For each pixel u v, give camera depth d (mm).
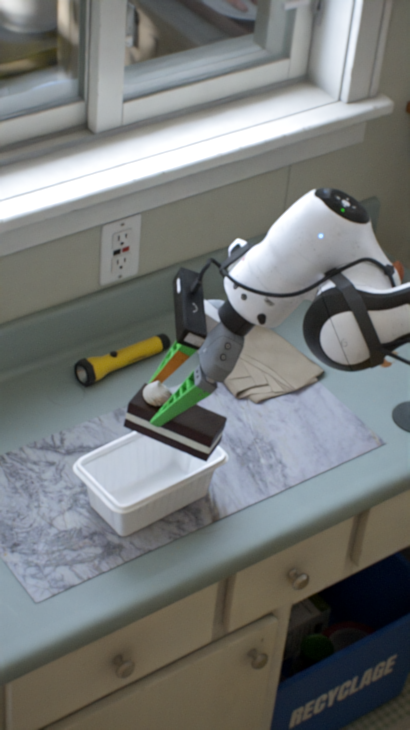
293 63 2241
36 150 2031
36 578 1818
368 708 2659
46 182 1985
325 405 2123
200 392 1729
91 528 1892
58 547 1862
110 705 1938
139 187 2022
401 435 2087
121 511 1821
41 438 2021
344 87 2215
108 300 2159
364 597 2740
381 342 1579
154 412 1799
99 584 1820
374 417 2114
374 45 2186
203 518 1923
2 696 1804
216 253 2259
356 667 2507
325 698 2506
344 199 1644
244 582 1957
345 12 2146
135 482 1964
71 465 1982
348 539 2061
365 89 2232
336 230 1615
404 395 2158
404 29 2230
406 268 2417
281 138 2139
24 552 1850
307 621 2717
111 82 2043
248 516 1935
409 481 2029
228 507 1943
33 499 1925
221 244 2267
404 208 2501
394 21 2205
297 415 2101
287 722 2476
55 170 2011
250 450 2034
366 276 1623
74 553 1856
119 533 1880
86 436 2030
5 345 2083
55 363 2150
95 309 2153
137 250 2152
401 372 2200
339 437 2071
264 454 2030
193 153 2076
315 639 2585
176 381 2141
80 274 2118
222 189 2194
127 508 1822
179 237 2199
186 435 1796
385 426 2100
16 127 2029
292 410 2109
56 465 1979
